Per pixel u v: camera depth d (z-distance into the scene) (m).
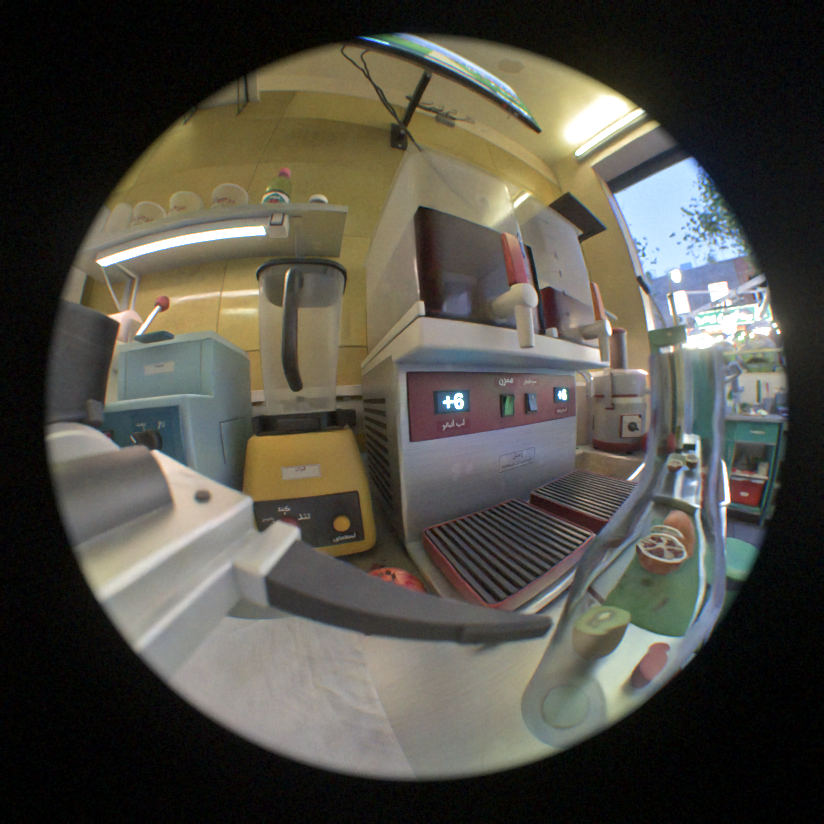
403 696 0.087
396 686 0.096
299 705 0.067
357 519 0.268
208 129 0.247
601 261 0.903
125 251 0.173
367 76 0.193
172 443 0.164
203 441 0.203
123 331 0.221
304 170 0.429
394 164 0.536
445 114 0.568
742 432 0.661
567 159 0.811
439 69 0.192
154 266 0.280
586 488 0.308
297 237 0.364
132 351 0.173
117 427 0.129
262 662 0.095
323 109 0.404
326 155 0.447
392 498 0.313
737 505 0.621
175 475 0.056
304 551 0.064
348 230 0.501
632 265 0.743
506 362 0.286
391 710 0.075
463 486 0.301
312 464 0.260
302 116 0.381
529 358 0.252
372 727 0.060
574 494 0.299
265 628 0.132
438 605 0.054
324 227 0.374
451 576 0.186
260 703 0.058
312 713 0.063
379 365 0.328
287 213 0.308
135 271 0.254
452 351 0.204
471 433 0.299
